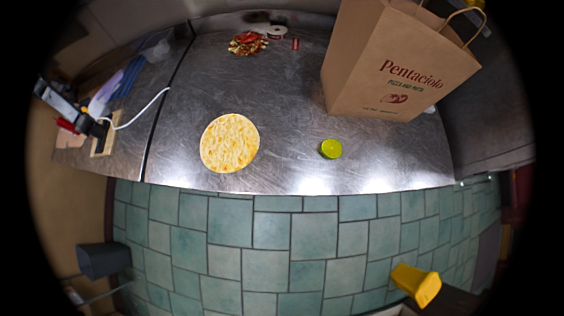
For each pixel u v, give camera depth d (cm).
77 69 43.8
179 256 106.3
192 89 46.4
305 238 114.9
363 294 97.5
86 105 45.0
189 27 51.0
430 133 43.4
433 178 38.6
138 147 40.4
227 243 112.5
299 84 46.7
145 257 102.0
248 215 119.6
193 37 56.9
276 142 41.2
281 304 97.1
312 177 38.8
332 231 116.3
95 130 34.3
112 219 108.4
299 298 99.0
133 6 30.7
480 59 21.0
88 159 38.6
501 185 115.1
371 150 41.0
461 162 38.9
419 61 19.2
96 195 91.5
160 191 122.3
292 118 43.2
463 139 37.8
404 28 14.0
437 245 105.8
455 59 14.8
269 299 98.5
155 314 81.0
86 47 34.5
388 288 97.2
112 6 24.2
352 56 25.3
